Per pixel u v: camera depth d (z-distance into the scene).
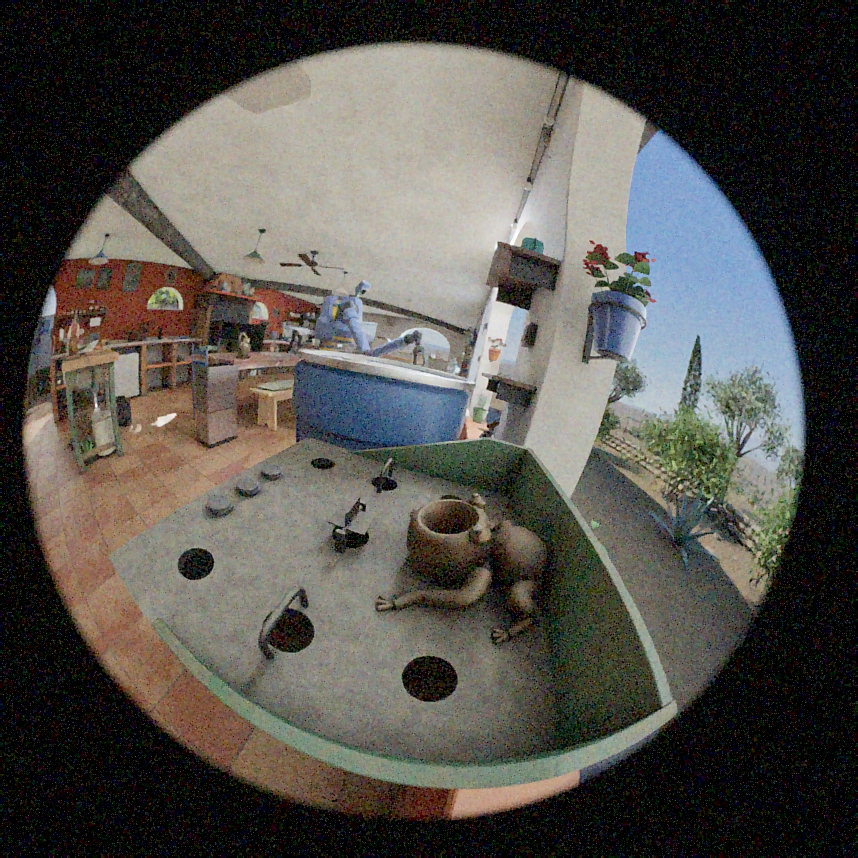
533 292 0.747
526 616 0.177
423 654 0.152
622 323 0.329
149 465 1.120
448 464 0.492
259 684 0.083
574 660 0.111
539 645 0.159
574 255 0.442
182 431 1.774
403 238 2.122
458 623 0.190
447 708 0.099
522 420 0.670
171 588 0.115
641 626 0.075
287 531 0.262
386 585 0.226
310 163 0.826
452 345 8.020
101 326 1.141
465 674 0.133
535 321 0.698
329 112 0.363
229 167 0.586
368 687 0.112
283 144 0.554
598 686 0.066
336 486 0.391
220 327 3.153
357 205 1.482
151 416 1.785
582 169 0.279
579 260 0.443
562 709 0.075
